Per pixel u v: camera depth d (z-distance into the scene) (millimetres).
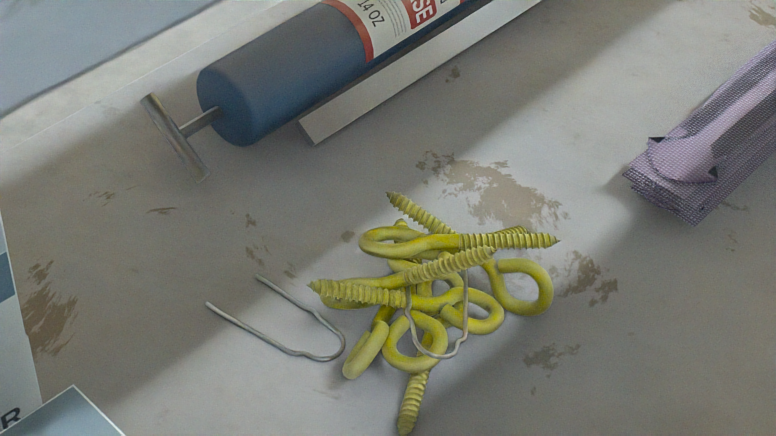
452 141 764
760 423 584
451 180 735
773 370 611
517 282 667
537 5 887
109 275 670
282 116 746
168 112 787
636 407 595
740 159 718
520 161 749
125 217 708
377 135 769
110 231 698
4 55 109
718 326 637
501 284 644
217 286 665
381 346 596
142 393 604
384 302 618
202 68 825
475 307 652
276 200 721
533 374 614
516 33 859
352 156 753
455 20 871
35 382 475
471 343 631
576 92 804
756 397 597
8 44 108
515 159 750
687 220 704
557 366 618
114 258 681
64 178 735
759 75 769
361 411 596
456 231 700
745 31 861
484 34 850
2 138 1072
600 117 783
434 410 596
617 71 823
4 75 110
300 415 594
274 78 738
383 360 623
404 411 586
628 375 612
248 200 721
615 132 771
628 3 890
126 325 641
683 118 782
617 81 814
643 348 626
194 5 124
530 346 629
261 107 730
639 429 584
